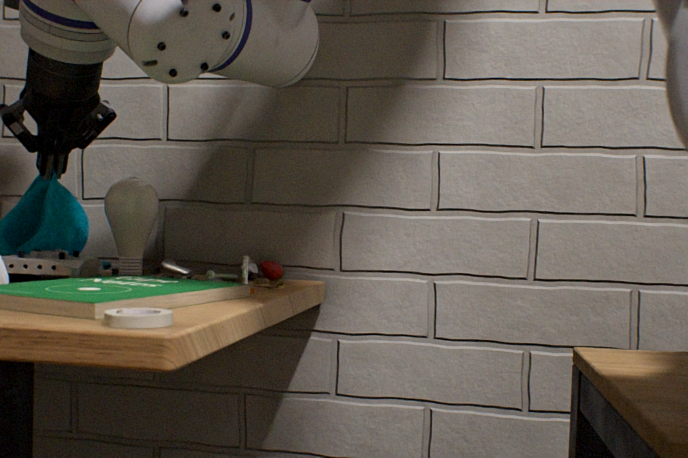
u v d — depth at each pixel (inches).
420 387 38.23
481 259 37.52
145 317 22.00
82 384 41.56
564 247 36.79
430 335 38.07
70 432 41.77
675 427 19.42
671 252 35.92
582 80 36.44
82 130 37.62
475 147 37.43
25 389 31.79
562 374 36.96
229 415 40.09
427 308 38.06
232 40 30.24
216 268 40.00
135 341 21.26
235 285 30.05
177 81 28.93
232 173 39.71
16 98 41.82
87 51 32.29
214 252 40.00
